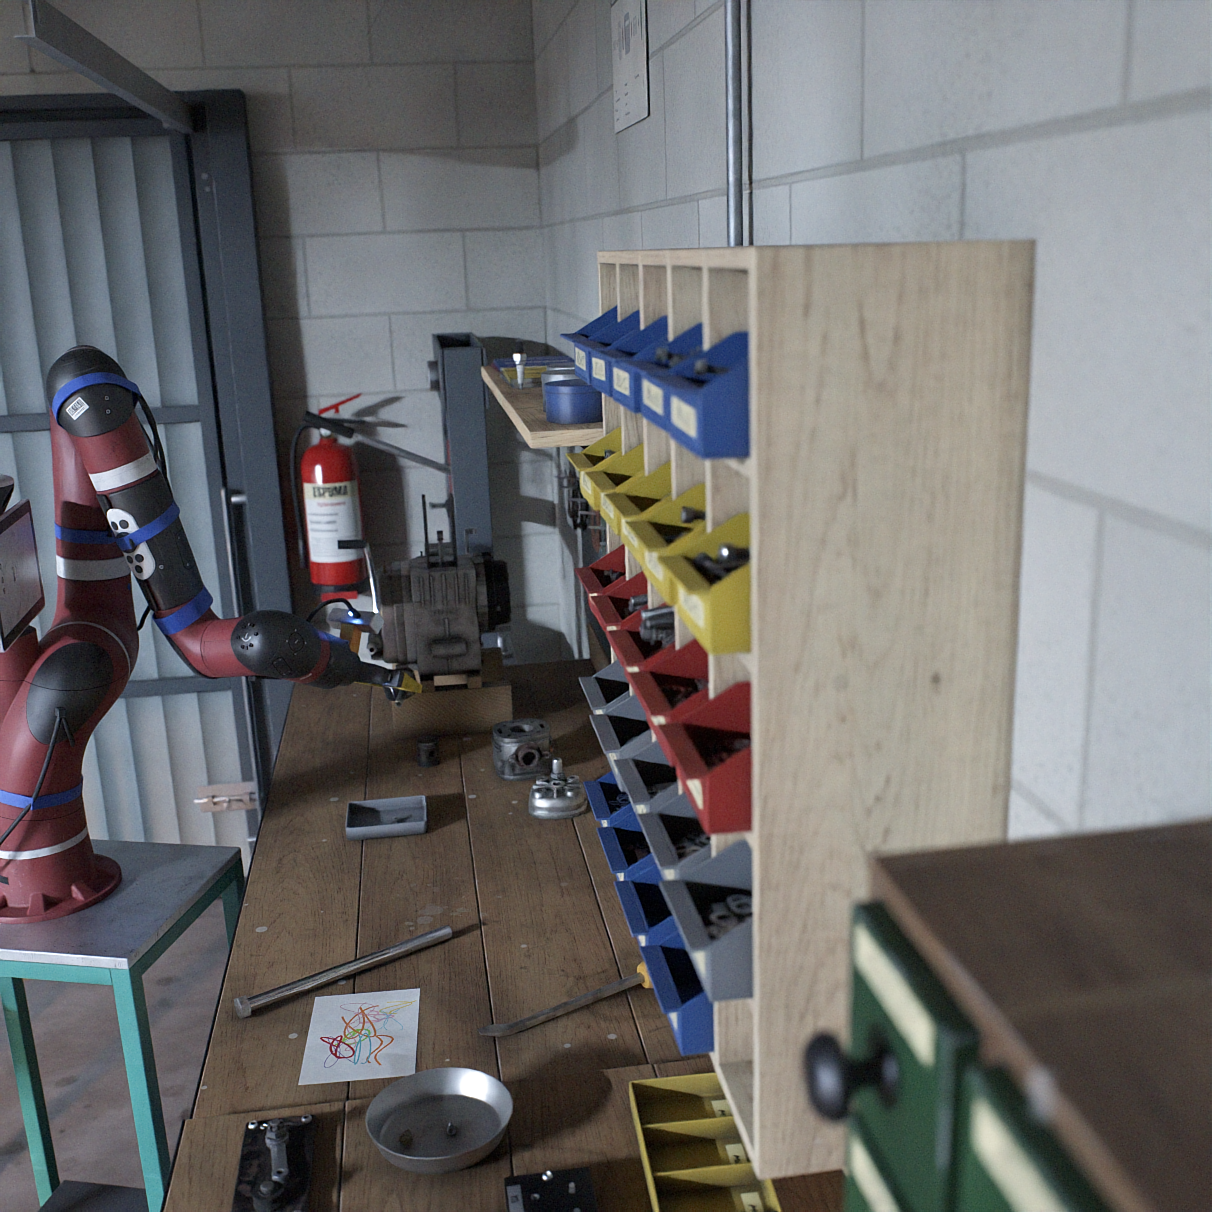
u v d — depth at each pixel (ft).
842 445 2.562
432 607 7.856
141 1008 5.781
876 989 1.653
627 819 4.419
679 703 3.268
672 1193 3.973
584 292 8.825
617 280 4.001
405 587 7.878
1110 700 2.373
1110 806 2.400
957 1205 1.487
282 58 10.455
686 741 2.956
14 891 6.073
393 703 7.944
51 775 5.959
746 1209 3.893
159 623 6.182
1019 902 1.629
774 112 4.172
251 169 10.553
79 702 5.927
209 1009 10.462
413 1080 4.411
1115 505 2.307
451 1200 3.989
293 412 11.174
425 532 7.847
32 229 10.658
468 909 5.913
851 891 2.820
